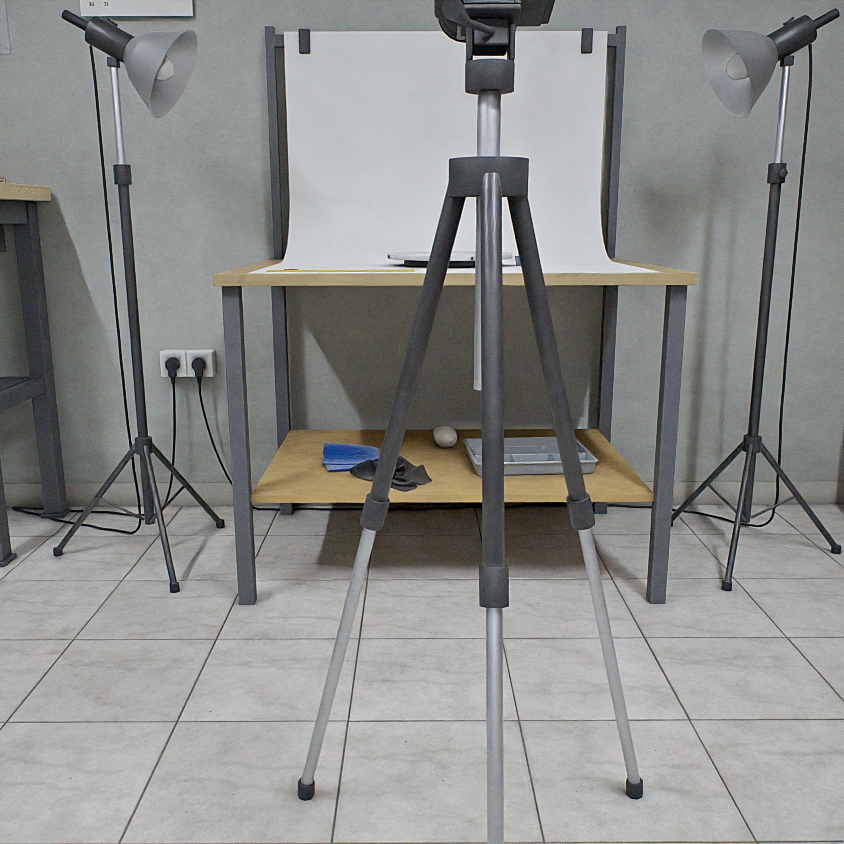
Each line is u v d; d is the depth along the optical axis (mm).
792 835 1204
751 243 2429
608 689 1580
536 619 1858
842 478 2592
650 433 2557
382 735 1440
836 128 2358
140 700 1547
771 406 2539
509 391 2526
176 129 2353
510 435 2410
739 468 2583
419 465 1991
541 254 2258
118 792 1298
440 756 1383
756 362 2099
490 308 890
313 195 2337
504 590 874
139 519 2294
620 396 2531
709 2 2283
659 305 2469
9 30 2294
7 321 2474
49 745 1415
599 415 2458
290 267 1959
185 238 2421
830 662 1675
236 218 2409
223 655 1707
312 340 2489
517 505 2584
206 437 2556
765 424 2552
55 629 1817
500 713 872
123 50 1906
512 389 2525
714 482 2589
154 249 2428
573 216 2335
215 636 1785
